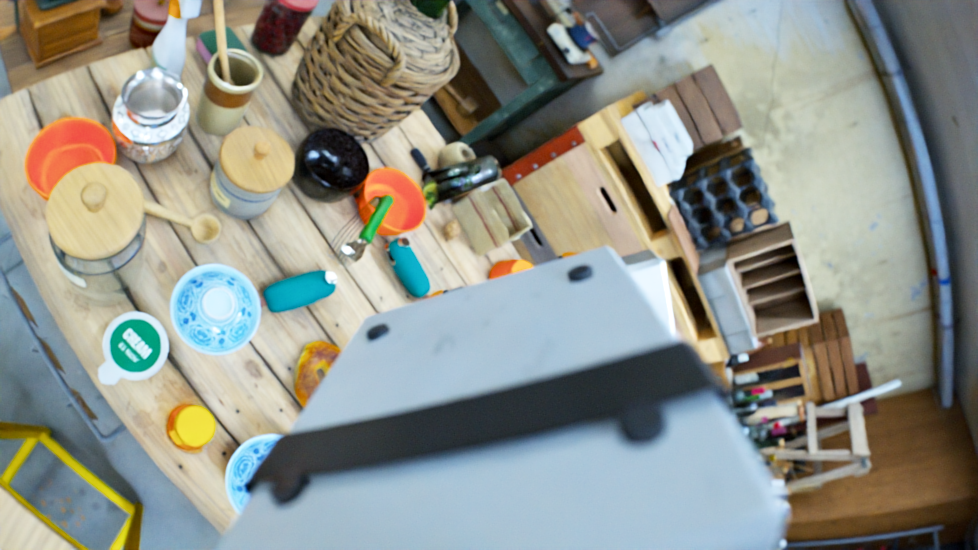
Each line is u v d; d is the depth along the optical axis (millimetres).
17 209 324
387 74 527
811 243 1863
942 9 565
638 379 53
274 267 571
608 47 1876
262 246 564
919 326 1633
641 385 51
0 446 670
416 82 569
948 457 1323
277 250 579
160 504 966
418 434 59
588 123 1457
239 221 547
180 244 480
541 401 56
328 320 611
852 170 1534
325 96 599
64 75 373
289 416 533
